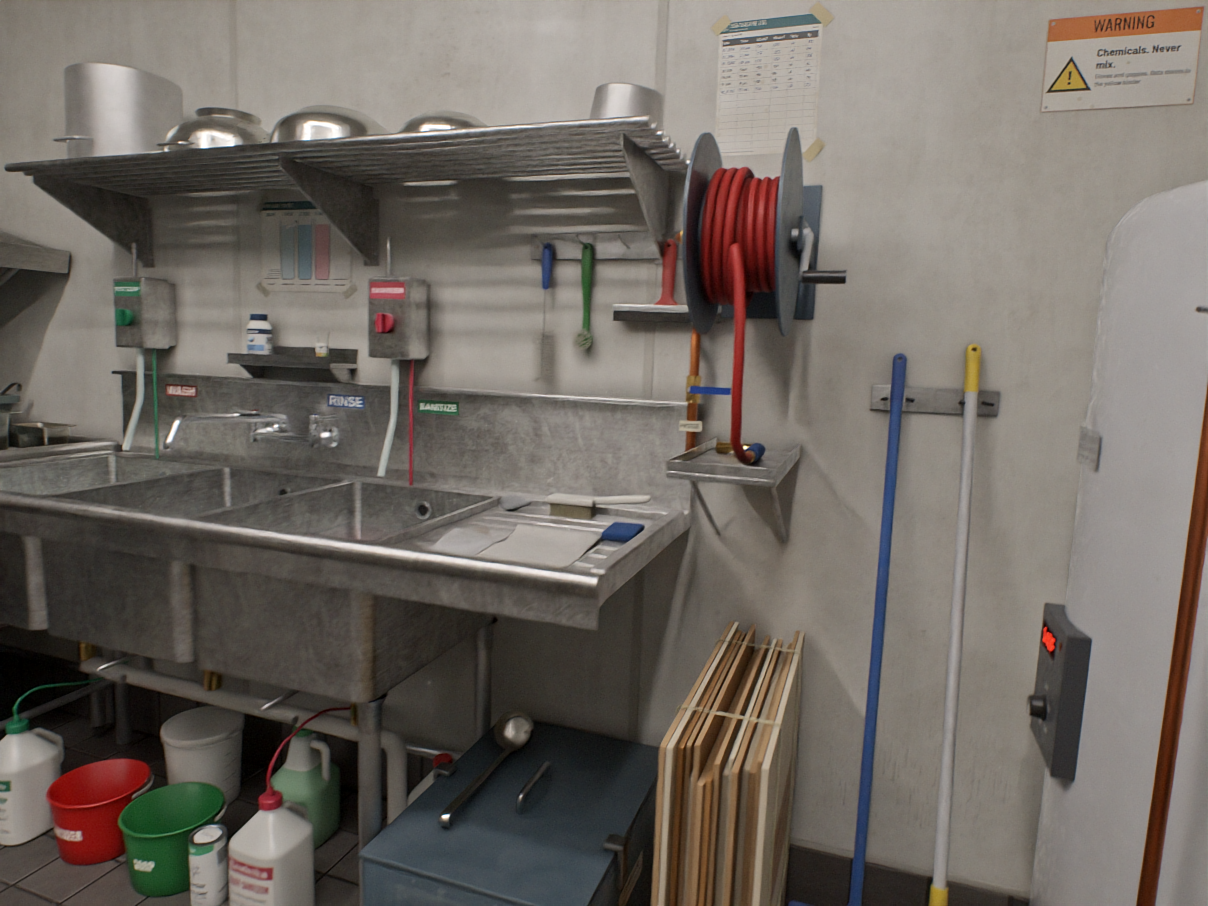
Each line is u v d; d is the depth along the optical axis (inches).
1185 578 38.38
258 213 82.96
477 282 74.97
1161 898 42.17
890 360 63.08
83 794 77.22
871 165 62.04
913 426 63.01
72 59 89.80
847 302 63.74
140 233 87.53
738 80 64.77
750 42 64.13
